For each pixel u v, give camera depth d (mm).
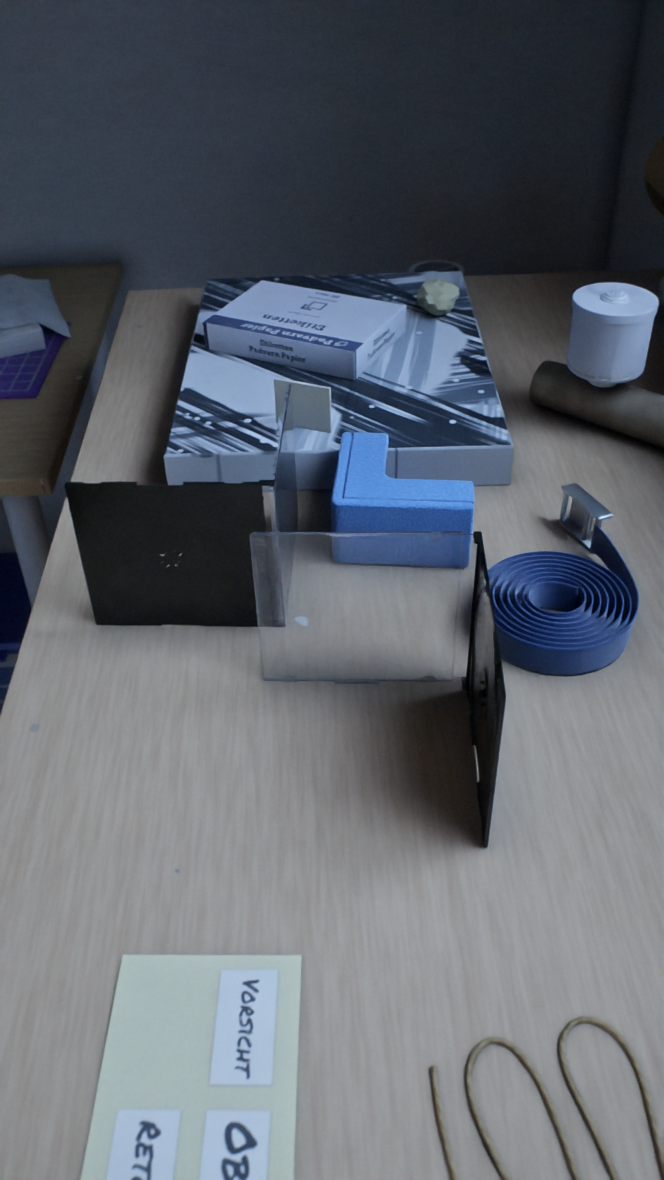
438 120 1595
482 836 579
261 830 589
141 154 1612
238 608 722
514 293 1199
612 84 1569
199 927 539
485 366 962
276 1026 493
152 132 1592
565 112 1594
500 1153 444
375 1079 472
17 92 1547
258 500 662
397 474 862
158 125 1585
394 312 994
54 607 758
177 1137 452
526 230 1713
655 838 575
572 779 611
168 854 577
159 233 1694
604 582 723
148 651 715
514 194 1674
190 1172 441
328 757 632
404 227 1703
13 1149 451
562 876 557
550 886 552
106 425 976
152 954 527
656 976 508
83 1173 441
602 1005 497
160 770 627
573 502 808
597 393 919
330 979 513
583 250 1738
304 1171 441
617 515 830
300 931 535
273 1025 493
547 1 1492
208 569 701
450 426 874
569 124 1605
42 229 1683
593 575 731
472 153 1629
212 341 999
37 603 762
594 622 687
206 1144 449
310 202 1671
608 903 543
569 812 592
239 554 691
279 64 1536
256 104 1571
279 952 526
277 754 635
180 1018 498
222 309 1013
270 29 1504
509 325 1128
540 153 1633
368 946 527
